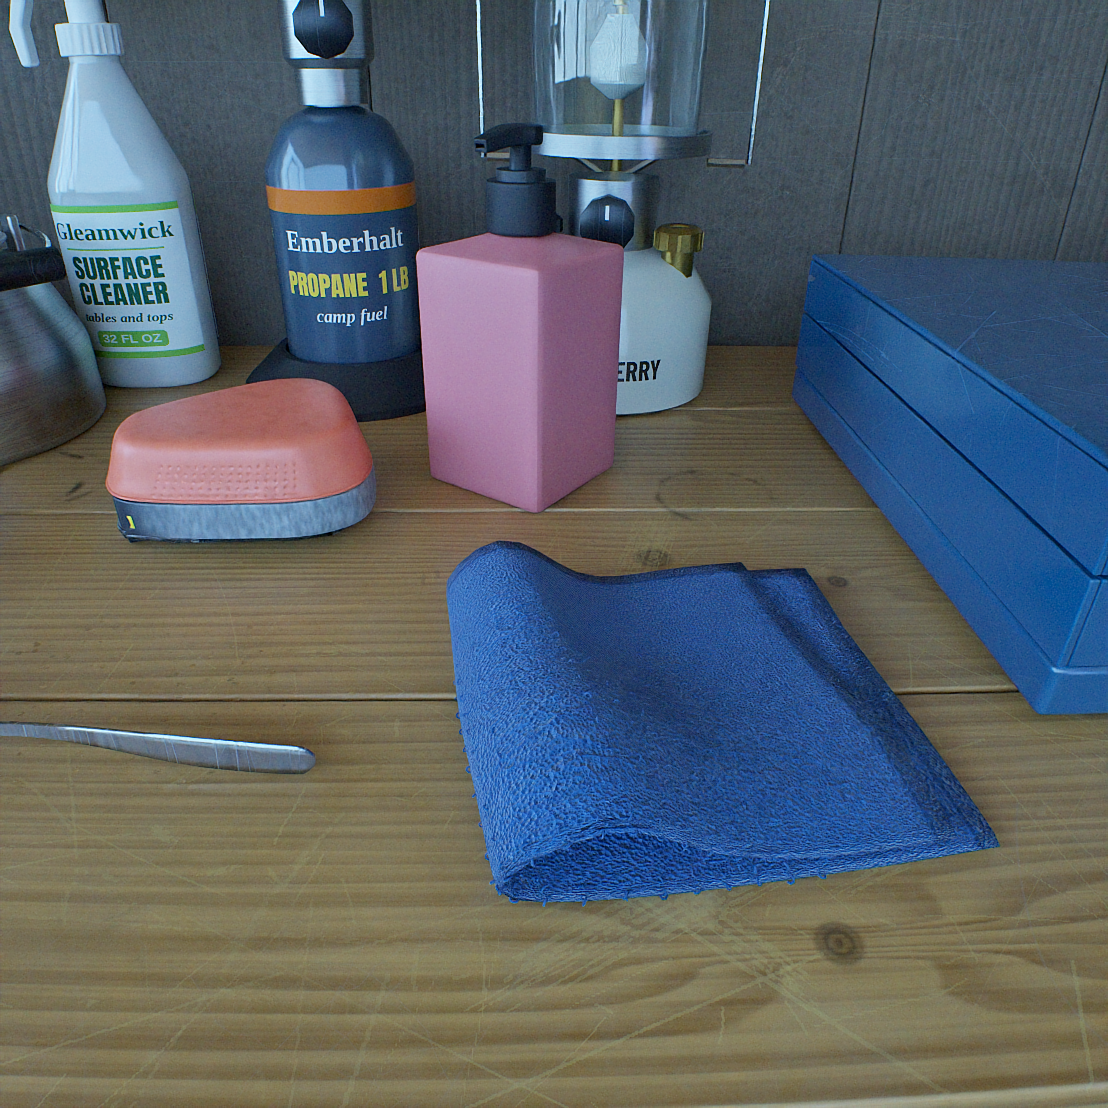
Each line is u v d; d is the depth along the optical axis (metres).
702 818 0.241
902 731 0.291
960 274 0.485
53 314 0.502
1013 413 0.308
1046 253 0.692
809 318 0.536
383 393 0.552
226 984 0.213
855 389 0.461
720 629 0.332
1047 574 0.288
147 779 0.275
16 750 0.285
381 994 0.212
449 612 0.340
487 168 0.649
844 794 0.260
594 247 0.413
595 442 0.461
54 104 0.613
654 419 0.557
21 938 0.222
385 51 0.605
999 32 0.606
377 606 0.364
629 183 0.520
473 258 0.393
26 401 0.481
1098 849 0.253
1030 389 0.310
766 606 0.347
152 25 0.590
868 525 0.433
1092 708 0.293
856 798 0.259
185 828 0.257
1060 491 0.281
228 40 0.597
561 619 0.303
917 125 0.639
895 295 0.434
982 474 0.333
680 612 0.342
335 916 0.232
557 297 0.389
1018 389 0.310
